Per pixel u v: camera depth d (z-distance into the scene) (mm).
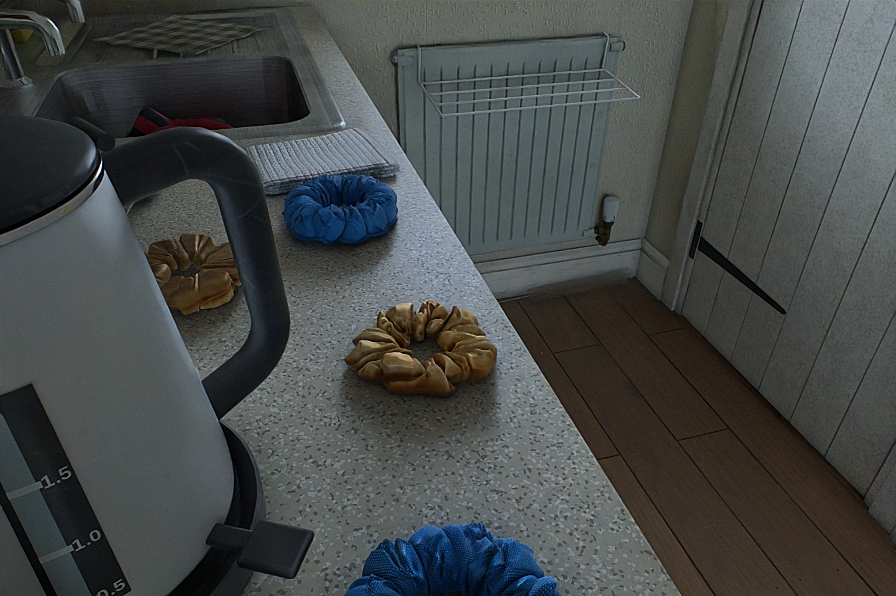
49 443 238
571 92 1610
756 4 1572
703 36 1769
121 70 1096
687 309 2036
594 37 1708
